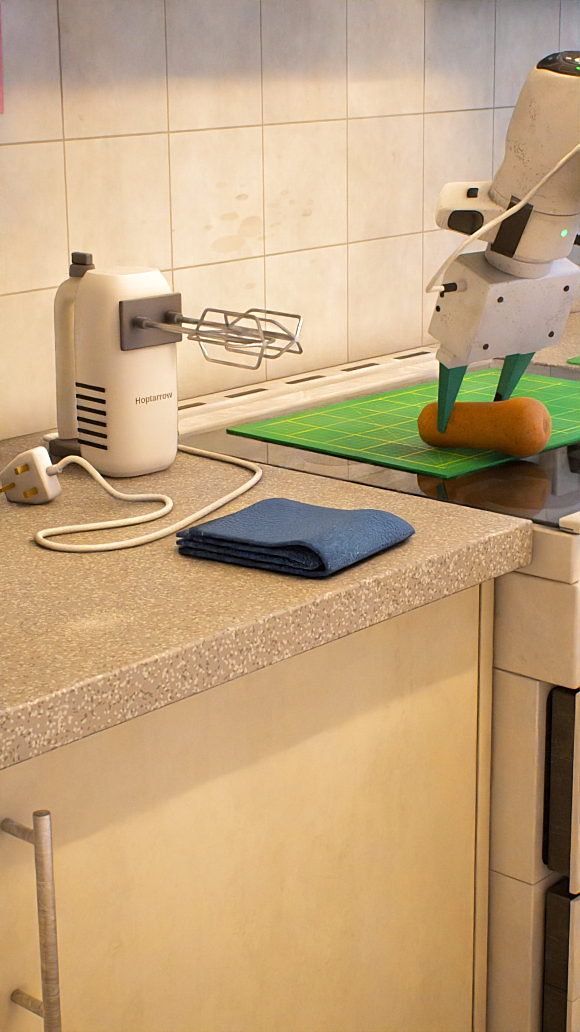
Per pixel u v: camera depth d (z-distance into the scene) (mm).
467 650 1568
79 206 1880
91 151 1879
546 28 2439
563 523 1526
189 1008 1372
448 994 1639
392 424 1899
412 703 1521
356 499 1612
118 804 1276
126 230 1934
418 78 2256
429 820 1569
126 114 1906
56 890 1244
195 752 1327
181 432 1879
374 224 2240
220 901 1377
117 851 1283
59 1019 1206
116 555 1452
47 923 1183
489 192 1641
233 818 1372
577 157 1576
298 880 1445
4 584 1381
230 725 1351
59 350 1758
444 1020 1642
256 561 1415
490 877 1661
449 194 1651
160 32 1923
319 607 1343
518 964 1660
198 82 1976
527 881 1632
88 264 1714
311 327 2185
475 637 1574
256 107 2050
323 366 2214
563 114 1555
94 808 1259
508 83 2397
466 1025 1671
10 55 1781
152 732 1289
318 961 1484
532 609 1565
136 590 1362
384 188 2243
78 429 1705
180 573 1403
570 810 1600
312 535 1399
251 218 2075
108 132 1892
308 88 2109
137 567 1419
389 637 1481
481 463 1729
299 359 2178
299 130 2110
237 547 1418
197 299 2032
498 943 1671
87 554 1456
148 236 1960
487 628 1586
